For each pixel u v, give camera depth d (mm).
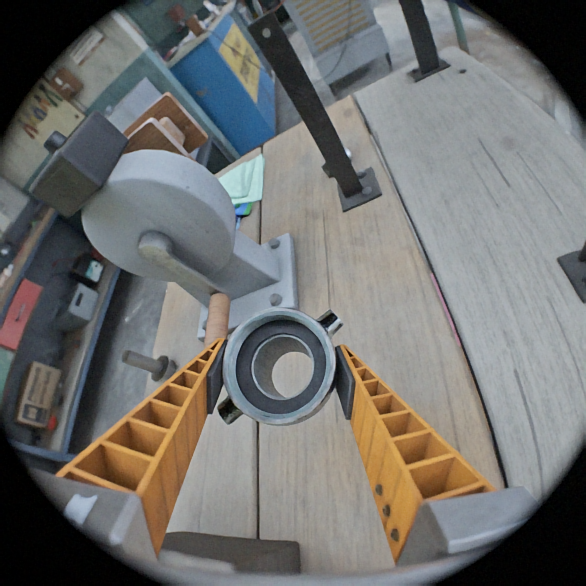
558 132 247
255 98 1987
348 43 1806
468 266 238
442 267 250
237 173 507
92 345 1811
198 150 1860
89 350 1781
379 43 1800
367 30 1780
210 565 145
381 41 1789
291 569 177
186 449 77
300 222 379
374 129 399
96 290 2140
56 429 1510
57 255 2264
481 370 196
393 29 2340
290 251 343
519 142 267
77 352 1811
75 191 194
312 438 234
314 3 1675
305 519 204
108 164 204
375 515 184
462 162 293
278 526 210
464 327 217
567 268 191
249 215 451
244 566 146
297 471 226
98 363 2026
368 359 244
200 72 1716
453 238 257
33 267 2051
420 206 294
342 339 265
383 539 173
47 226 1760
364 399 91
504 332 200
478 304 219
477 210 258
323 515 200
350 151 401
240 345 125
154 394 82
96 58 1430
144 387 1610
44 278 2111
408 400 212
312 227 362
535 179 241
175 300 440
